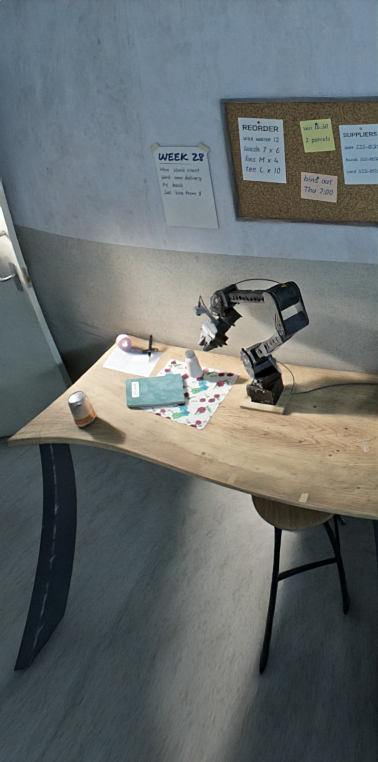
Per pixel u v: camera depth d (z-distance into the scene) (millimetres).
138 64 1505
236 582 1492
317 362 1704
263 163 1500
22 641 1525
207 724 1360
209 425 1408
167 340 1842
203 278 1700
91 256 1807
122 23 1475
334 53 1361
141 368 1672
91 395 1447
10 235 1721
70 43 1544
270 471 1225
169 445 1275
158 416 1413
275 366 1434
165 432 1336
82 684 1474
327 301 1615
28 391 2036
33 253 1931
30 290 1812
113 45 1505
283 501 1112
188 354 1621
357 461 1279
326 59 1371
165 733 1375
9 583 1693
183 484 1819
